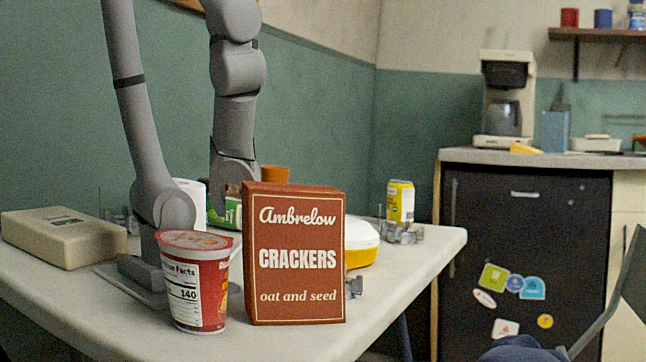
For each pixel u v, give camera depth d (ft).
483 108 7.228
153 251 1.733
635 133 7.802
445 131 7.927
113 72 1.750
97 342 1.124
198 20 3.797
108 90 2.731
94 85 2.597
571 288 5.584
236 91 2.249
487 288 5.620
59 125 2.251
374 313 2.073
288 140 5.346
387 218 3.983
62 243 1.511
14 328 1.517
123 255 1.689
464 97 8.018
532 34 8.165
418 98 8.043
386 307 2.204
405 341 3.592
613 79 7.980
